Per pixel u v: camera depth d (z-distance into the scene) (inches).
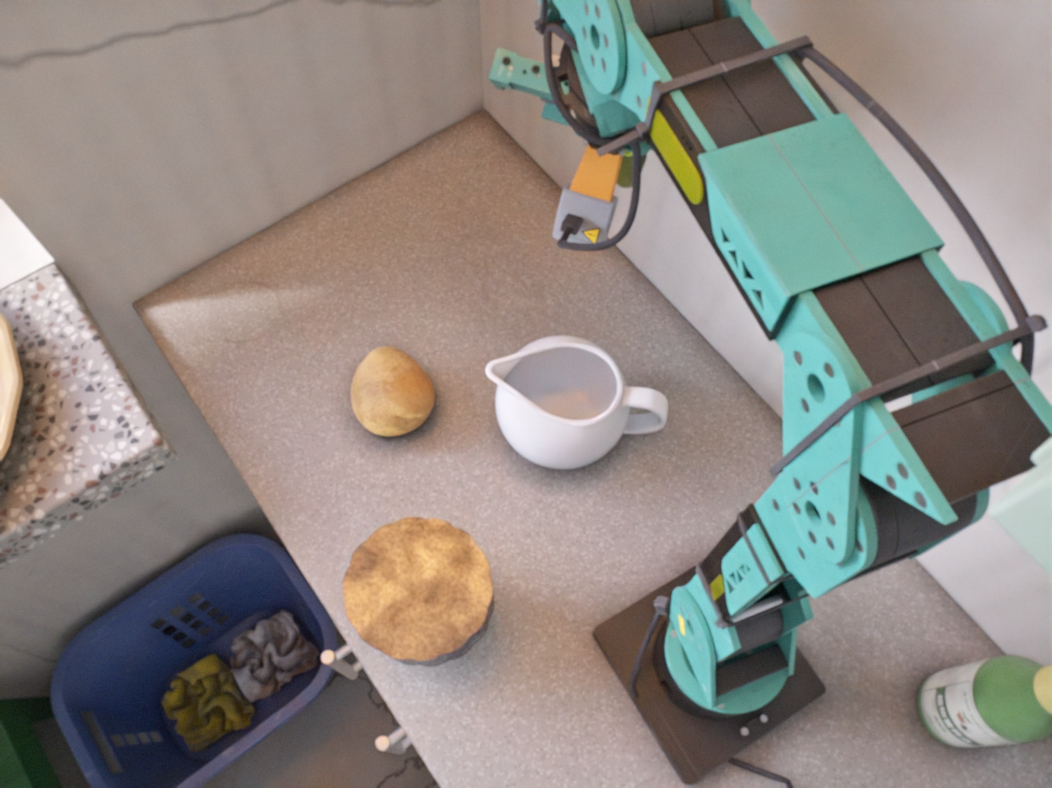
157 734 57.12
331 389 31.59
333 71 30.78
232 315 32.92
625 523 29.48
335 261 34.07
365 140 34.69
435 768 26.00
